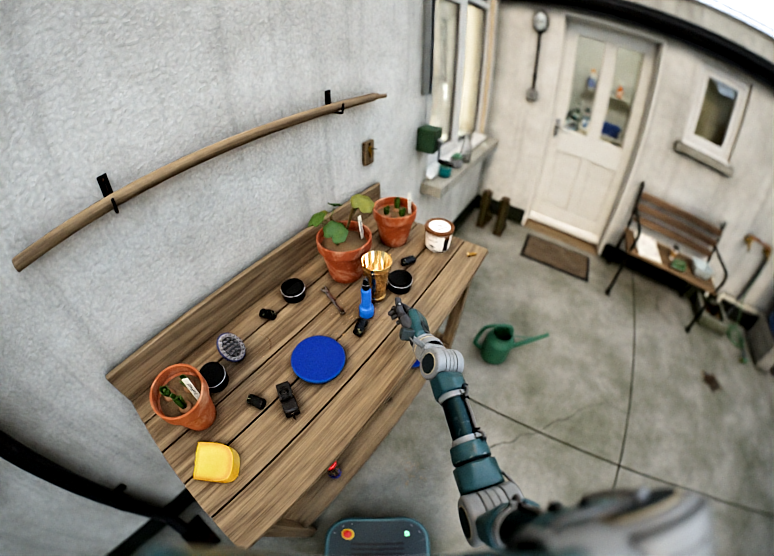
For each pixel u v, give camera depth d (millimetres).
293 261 1073
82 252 483
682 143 1466
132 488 704
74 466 496
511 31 1945
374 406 707
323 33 800
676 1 1621
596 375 1518
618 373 1495
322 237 1043
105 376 578
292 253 1054
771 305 1197
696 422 1049
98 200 486
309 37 769
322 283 1056
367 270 890
